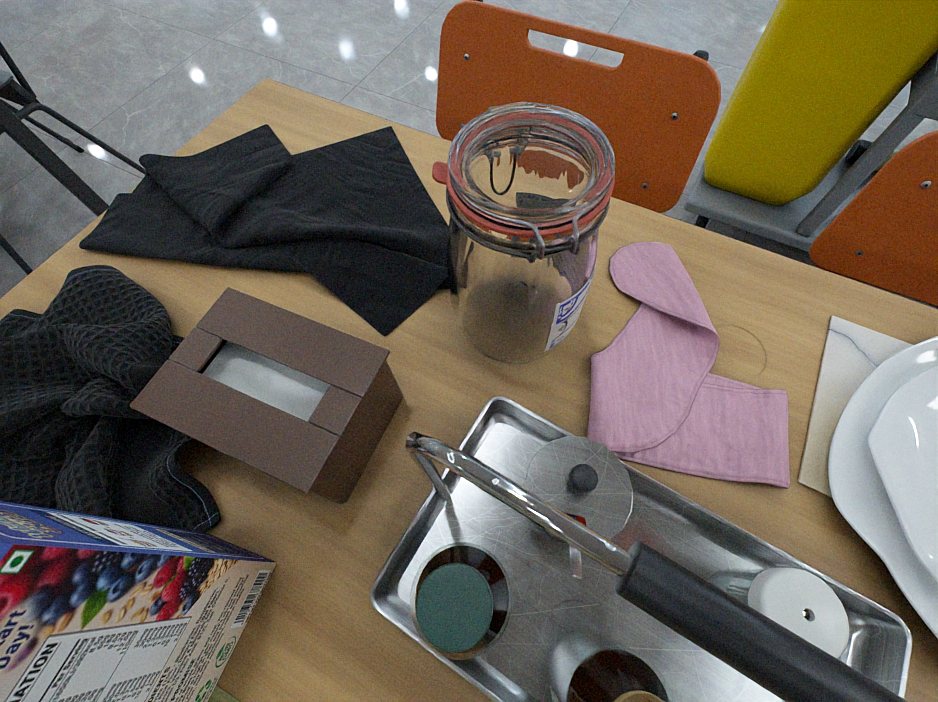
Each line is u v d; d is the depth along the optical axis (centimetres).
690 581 12.8
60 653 16.4
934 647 28.1
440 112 64.7
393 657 28.6
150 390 28.8
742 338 38.6
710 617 12.3
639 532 31.2
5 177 160.0
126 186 156.3
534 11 201.7
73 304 39.2
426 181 48.4
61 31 204.2
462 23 55.0
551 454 27.5
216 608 25.6
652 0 203.4
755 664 11.9
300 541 32.0
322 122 53.4
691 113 50.2
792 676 11.7
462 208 24.1
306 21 202.8
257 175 47.4
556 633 28.7
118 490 33.6
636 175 57.8
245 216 45.2
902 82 87.7
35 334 34.5
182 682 24.5
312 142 51.8
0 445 31.7
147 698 22.0
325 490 28.5
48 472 33.4
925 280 51.2
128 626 19.3
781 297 40.4
